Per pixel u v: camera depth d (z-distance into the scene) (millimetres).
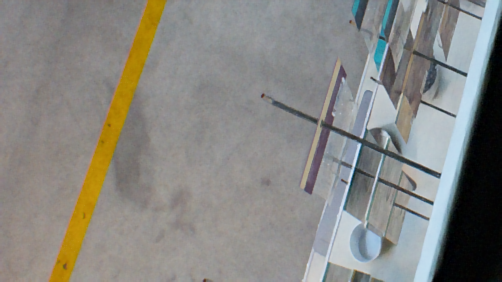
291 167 2145
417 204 1715
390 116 1754
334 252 1694
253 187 2133
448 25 1407
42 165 2144
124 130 2164
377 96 1763
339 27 2226
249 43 2215
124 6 2236
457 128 644
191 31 2222
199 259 2094
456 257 2097
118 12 2232
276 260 2094
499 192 1797
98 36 2218
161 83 2191
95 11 2233
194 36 2219
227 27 2225
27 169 2141
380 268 1687
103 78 2193
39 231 2108
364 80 2051
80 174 2139
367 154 1060
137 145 2156
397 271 1686
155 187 2133
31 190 2130
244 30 2223
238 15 2232
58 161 2146
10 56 2205
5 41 2214
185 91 2187
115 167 2143
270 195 2129
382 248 1696
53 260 2092
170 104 2179
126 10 2234
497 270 973
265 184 2135
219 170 2142
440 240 684
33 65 2200
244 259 2095
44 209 2120
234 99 2183
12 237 2104
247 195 2129
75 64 2201
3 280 2082
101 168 2142
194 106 2178
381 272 1685
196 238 2105
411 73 1067
